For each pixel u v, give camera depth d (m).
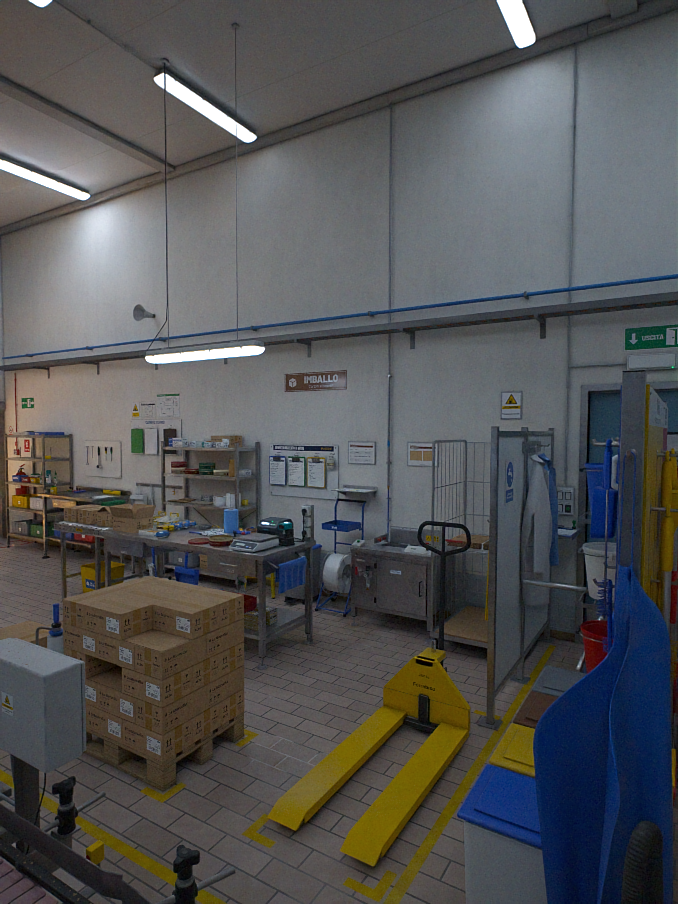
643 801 1.384
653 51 4.296
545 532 3.915
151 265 7.303
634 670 1.366
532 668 4.231
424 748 3.009
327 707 3.626
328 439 5.980
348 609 5.620
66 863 1.111
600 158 4.515
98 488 8.010
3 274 9.139
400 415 5.528
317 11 4.357
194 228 6.878
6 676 1.302
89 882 1.073
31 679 1.248
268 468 6.421
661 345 4.343
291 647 4.630
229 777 2.891
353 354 5.779
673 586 2.423
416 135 5.326
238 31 4.577
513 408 4.945
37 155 6.650
